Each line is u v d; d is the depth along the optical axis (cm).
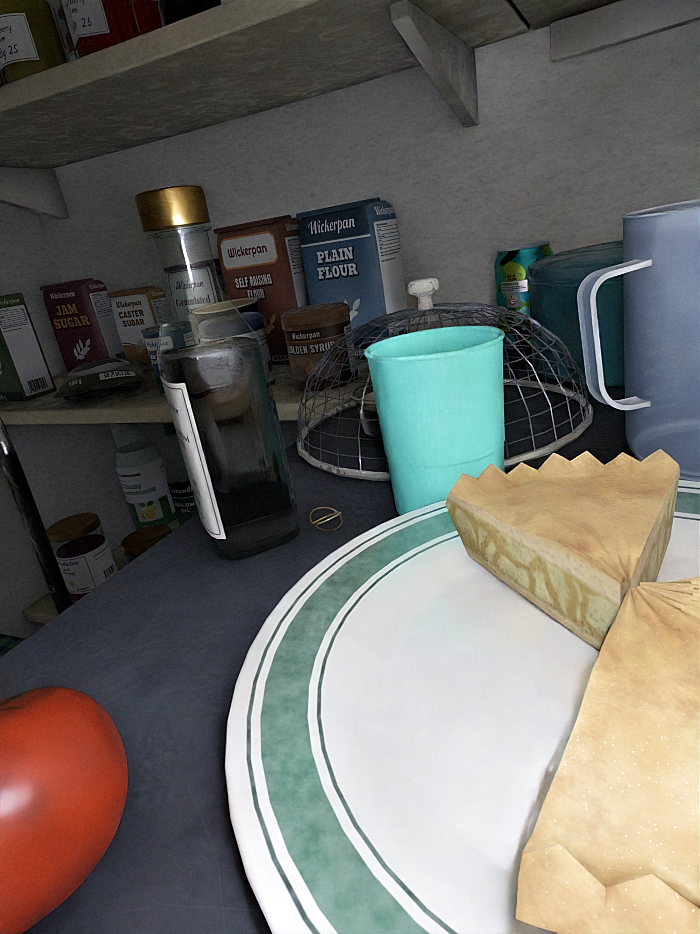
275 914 13.5
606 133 69.2
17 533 104.4
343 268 76.6
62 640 28.8
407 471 32.6
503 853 15.4
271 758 17.8
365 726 19.4
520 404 51.6
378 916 13.5
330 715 19.6
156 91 66.1
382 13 53.9
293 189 86.5
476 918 13.6
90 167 99.1
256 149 86.5
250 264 81.9
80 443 115.4
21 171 96.7
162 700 23.7
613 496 24.8
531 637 22.6
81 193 101.9
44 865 14.6
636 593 18.3
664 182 68.8
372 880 14.4
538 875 11.3
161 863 17.4
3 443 64.2
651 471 26.3
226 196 91.3
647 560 21.7
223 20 52.1
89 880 17.3
